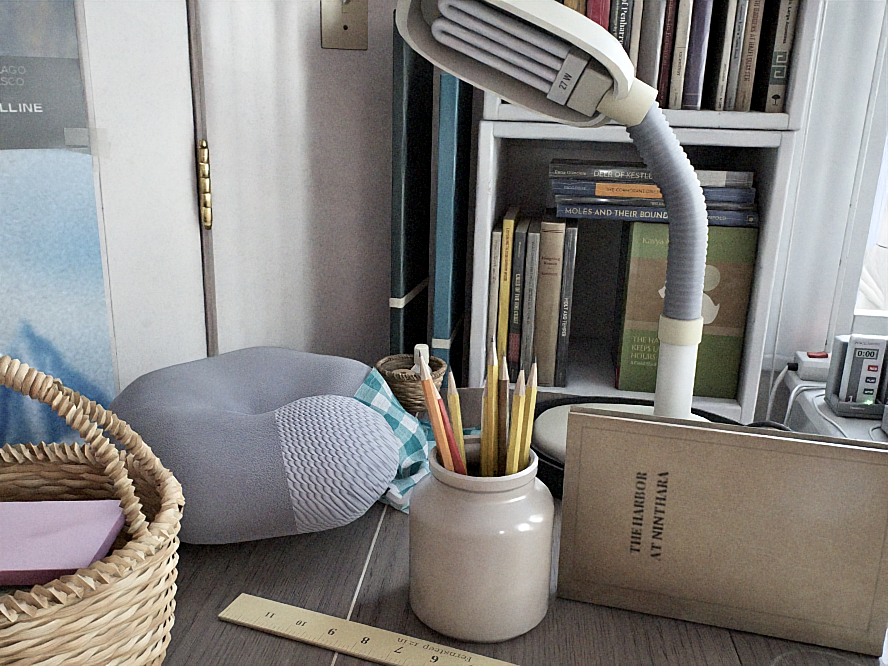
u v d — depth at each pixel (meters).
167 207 1.039
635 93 0.786
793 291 1.282
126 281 1.032
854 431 1.073
